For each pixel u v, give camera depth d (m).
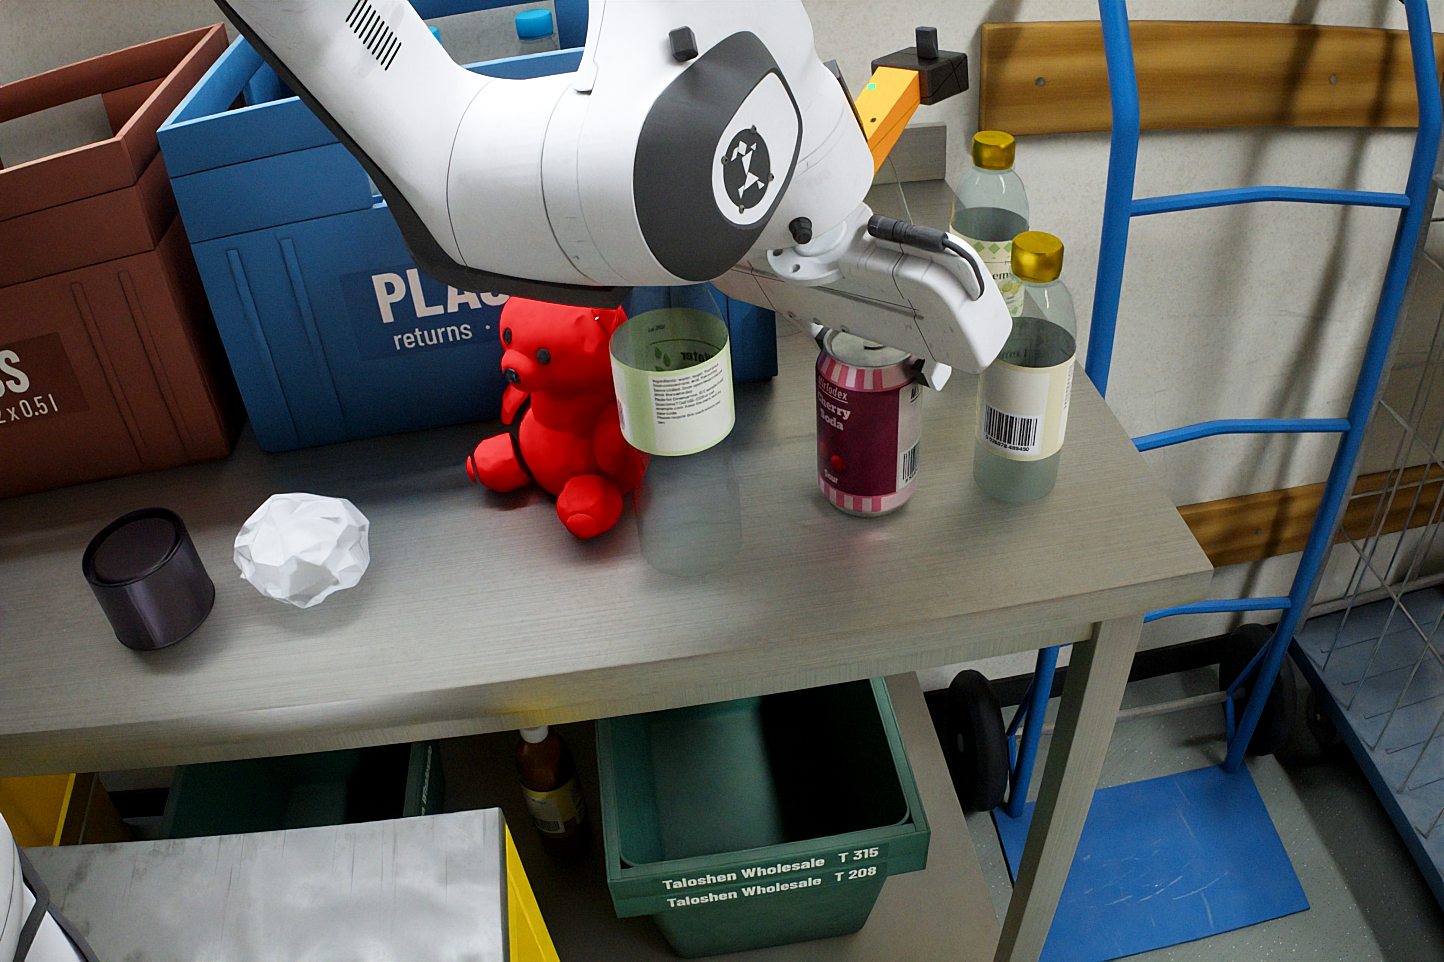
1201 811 1.486
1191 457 1.423
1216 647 1.679
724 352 0.602
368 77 0.421
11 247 0.676
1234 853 1.424
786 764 1.328
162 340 0.745
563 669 0.635
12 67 0.903
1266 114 1.092
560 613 0.670
